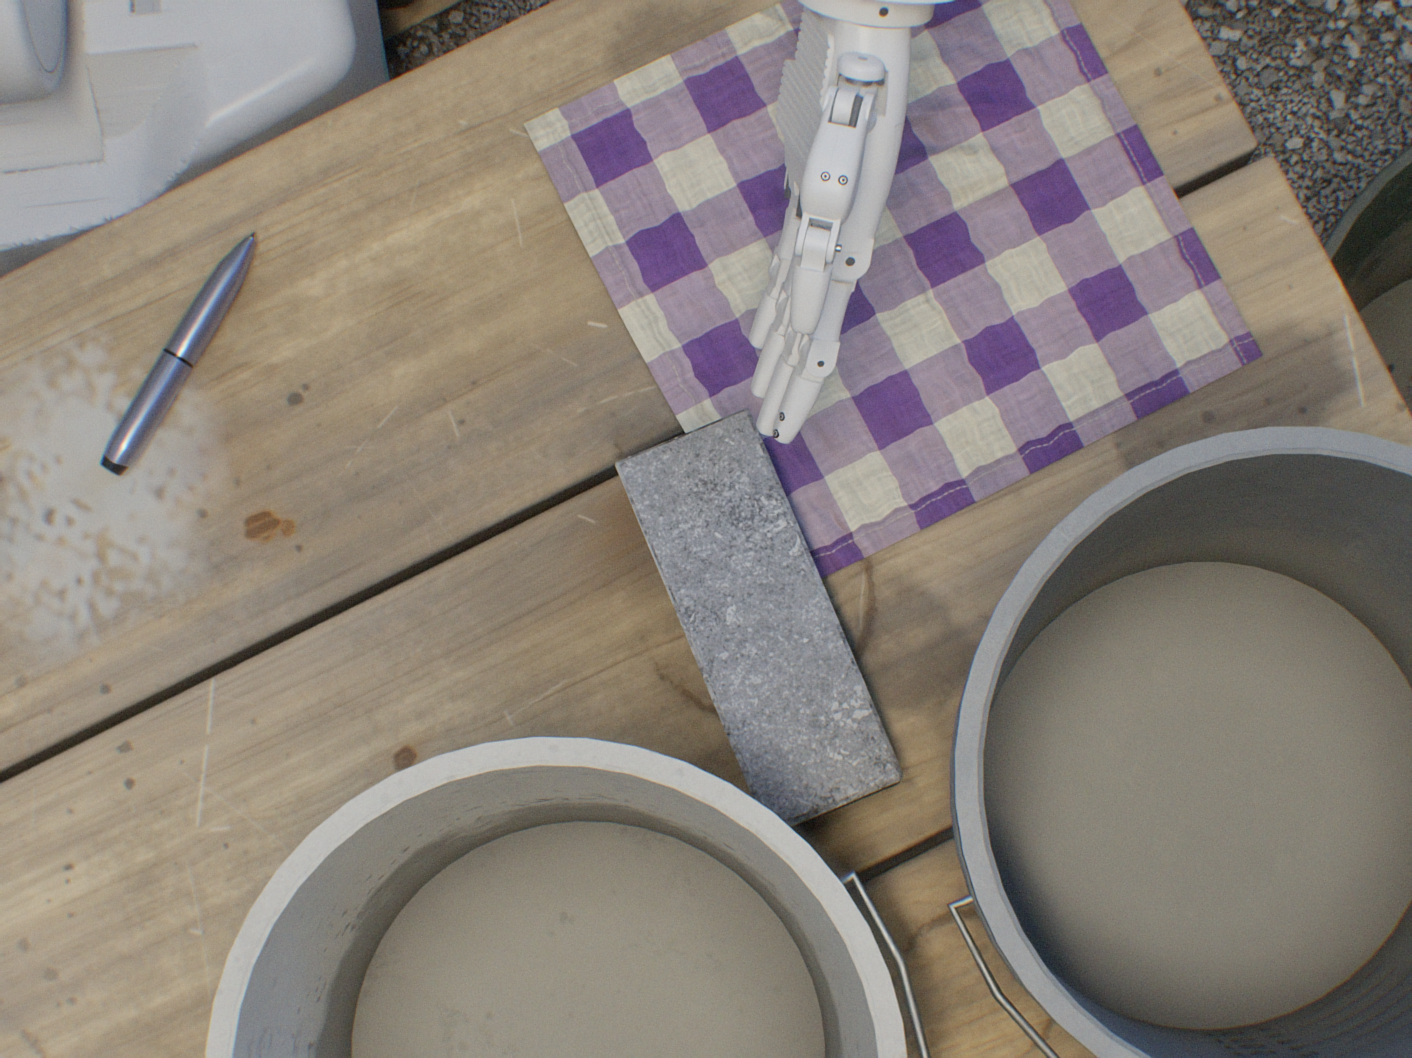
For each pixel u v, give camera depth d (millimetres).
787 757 1267
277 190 1380
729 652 1272
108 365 1370
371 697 1351
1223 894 1333
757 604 1274
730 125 1381
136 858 1343
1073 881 1334
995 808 1338
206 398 1368
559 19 1389
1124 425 1363
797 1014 1328
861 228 1189
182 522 1361
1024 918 1332
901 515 1359
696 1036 1327
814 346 1213
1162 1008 1327
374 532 1360
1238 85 2200
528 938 1332
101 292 1374
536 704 1351
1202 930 1331
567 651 1353
